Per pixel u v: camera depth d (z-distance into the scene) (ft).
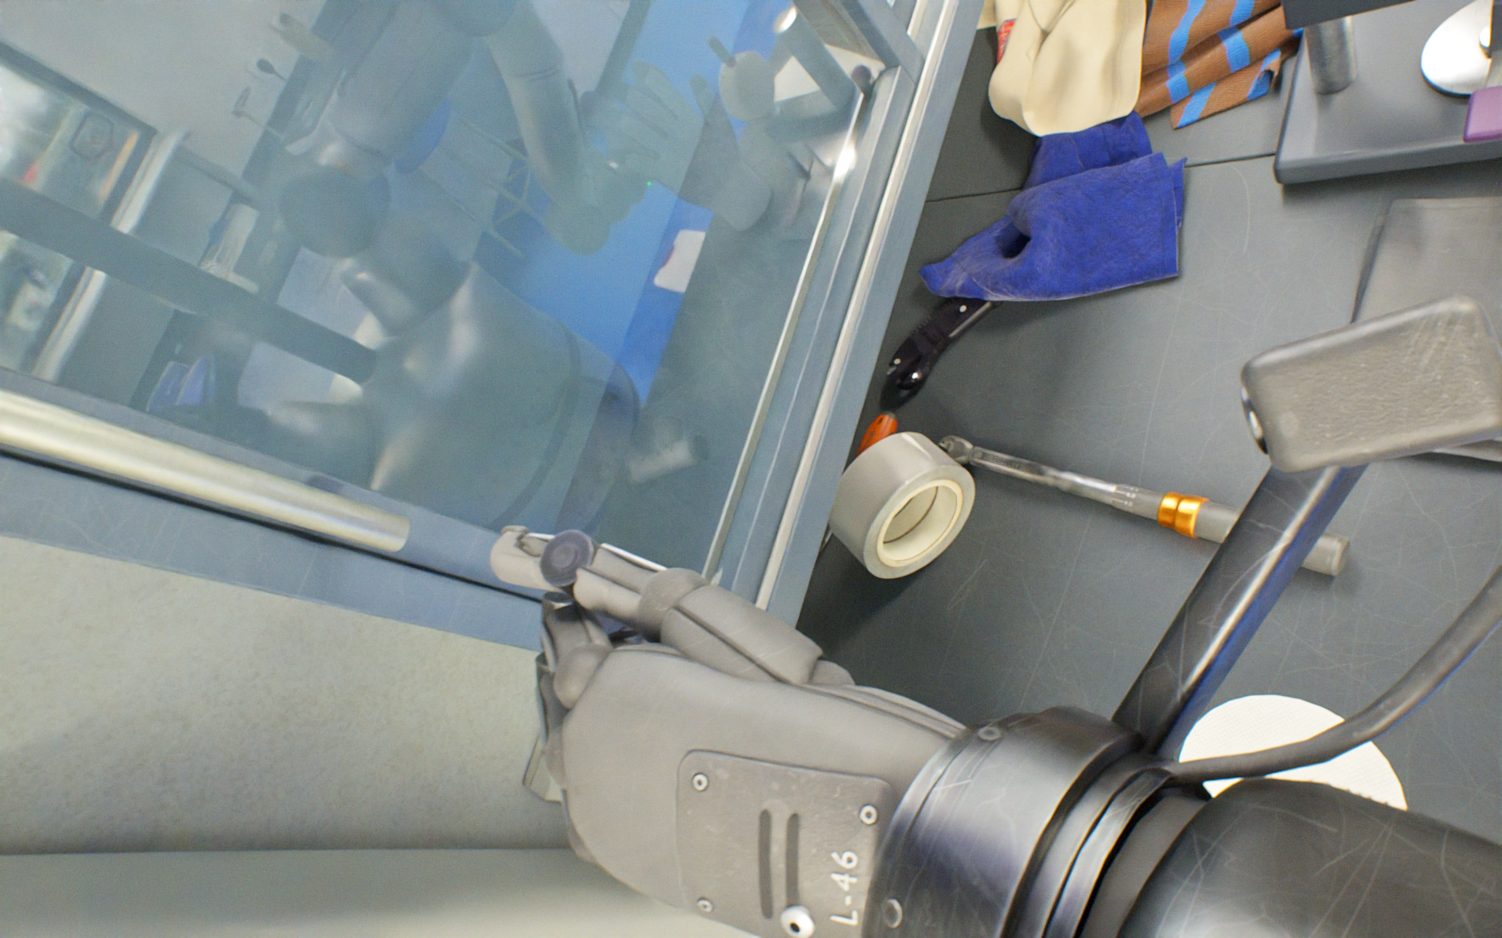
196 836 1.535
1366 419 0.332
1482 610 0.307
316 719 1.673
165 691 1.473
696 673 0.499
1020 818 0.340
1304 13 1.704
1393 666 1.536
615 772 0.496
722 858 0.458
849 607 2.357
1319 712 1.579
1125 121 2.262
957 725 0.462
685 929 1.802
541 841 2.127
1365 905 0.278
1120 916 0.315
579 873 1.923
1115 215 2.166
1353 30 1.768
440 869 1.693
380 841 1.802
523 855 1.919
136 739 1.449
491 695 1.971
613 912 1.765
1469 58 1.717
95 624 1.389
